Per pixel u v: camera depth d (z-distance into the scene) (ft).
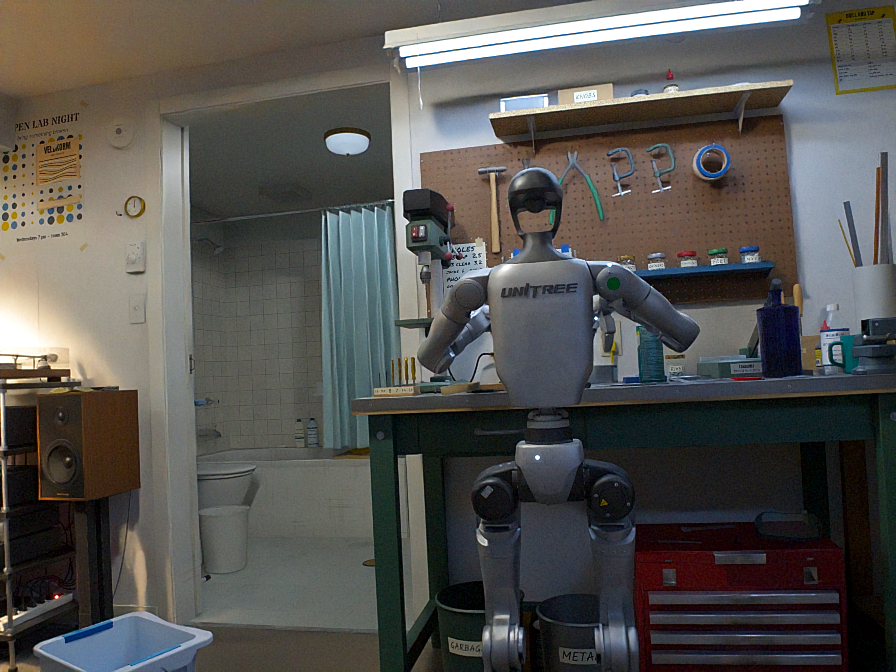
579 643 5.308
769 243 6.596
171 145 8.293
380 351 12.136
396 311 12.109
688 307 6.801
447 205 6.368
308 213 15.167
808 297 6.573
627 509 4.053
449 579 7.161
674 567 5.289
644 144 6.884
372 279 12.361
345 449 14.469
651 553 5.331
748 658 5.066
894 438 4.599
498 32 6.089
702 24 5.865
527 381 4.106
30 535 7.156
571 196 7.010
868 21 6.561
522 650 4.116
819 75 6.640
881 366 4.613
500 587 4.289
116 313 8.128
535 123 6.919
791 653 5.034
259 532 12.432
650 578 5.322
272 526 12.385
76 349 8.223
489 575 4.296
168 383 7.972
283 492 12.371
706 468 6.694
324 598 8.756
